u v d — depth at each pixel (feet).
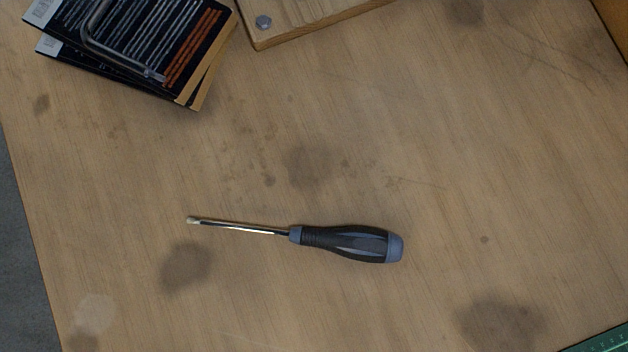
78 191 1.384
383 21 1.481
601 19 1.473
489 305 1.304
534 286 1.313
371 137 1.406
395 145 1.400
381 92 1.434
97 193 1.382
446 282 1.318
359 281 1.322
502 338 1.287
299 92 1.437
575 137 1.398
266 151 1.401
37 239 1.358
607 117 1.409
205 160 1.398
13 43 1.482
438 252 1.335
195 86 1.368
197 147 1.407
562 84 1.432
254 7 1.418
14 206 4.359
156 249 1.347
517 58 1.450
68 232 1.360
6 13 1.504
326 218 1.359
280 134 1.411
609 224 1.345
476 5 1.488
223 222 1.304
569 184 1.370
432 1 1.493
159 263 1.339
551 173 1.377
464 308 1.304
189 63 1.314
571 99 1.422
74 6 1.344
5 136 1.421
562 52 1.452
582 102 1.419
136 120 1.426
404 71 1.447
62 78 1.457
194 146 1.407
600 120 1.407
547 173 1.377
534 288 1.312
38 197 1.382
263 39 1.402
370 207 1.364
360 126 1.413
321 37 1.473
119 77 1.381
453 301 1.308
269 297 1.317
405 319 1.300
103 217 1.368
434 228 1.349
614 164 1.380
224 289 1.323
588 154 1.387
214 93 1.440
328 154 1.397
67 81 1.454
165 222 1.363
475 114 1.416
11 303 4.183
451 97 1.428
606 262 1.324
